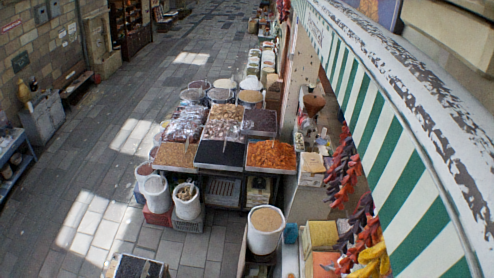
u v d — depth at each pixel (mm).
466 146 269
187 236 3450
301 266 2403
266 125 3485
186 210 3237
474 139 264
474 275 230
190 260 3169
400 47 553
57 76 5222
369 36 628
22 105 4120
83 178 4019
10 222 2991
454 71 451
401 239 444
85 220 3386
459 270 261
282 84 5070
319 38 1347
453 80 432
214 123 3726
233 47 9420
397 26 668
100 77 6736
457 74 441
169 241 3354
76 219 3365
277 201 4067
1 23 2947
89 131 5039
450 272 279
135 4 8166
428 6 435
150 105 5957
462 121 294
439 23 405
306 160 3088
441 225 331
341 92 942
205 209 3843
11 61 3530
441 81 408
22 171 3693
